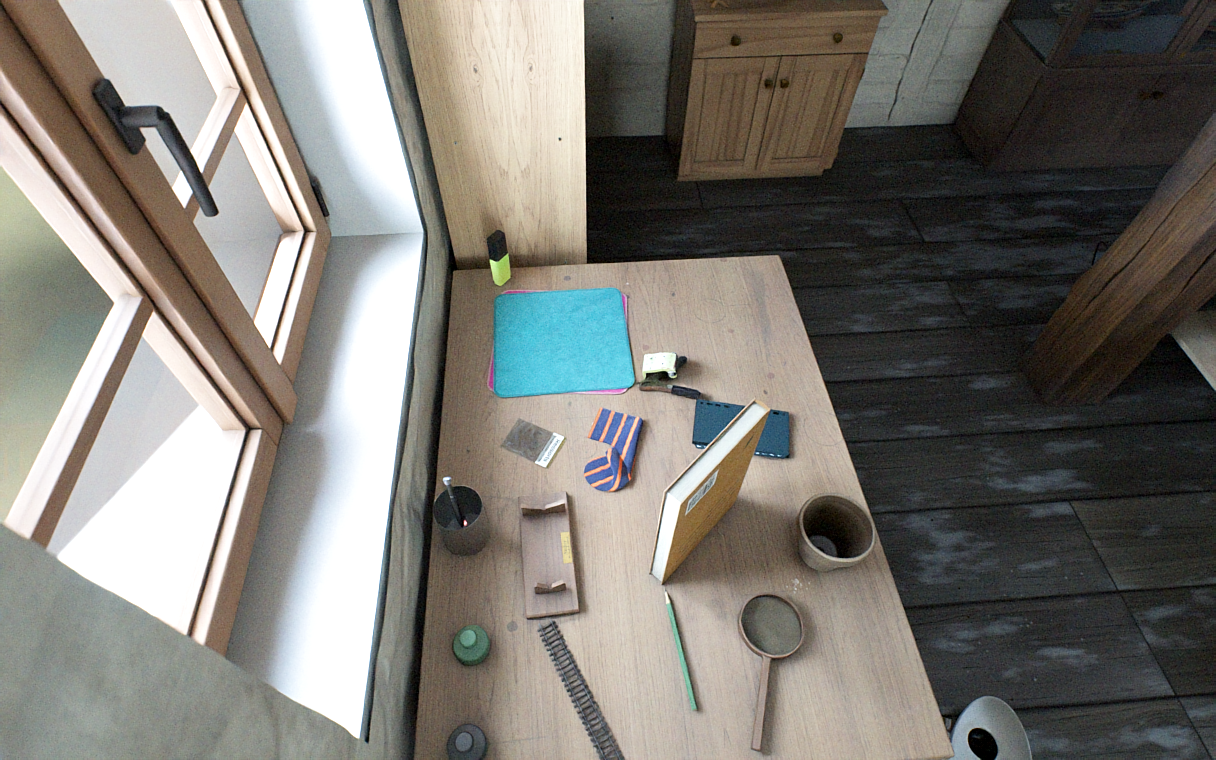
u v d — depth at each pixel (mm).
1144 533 2005
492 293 1418
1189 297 1874
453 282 1437
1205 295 1873
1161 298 1869
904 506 2054
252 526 878
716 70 2572
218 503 849
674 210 2909
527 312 1378
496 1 1072
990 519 2029
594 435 1200
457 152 1286
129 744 370
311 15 975
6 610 293
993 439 2204
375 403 1060
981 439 2203
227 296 823
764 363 1306
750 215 2892
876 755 897
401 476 995
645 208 2917
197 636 756
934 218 2887
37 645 309
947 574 1924
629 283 1438
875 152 3179
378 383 1084
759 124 2774
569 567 1041
